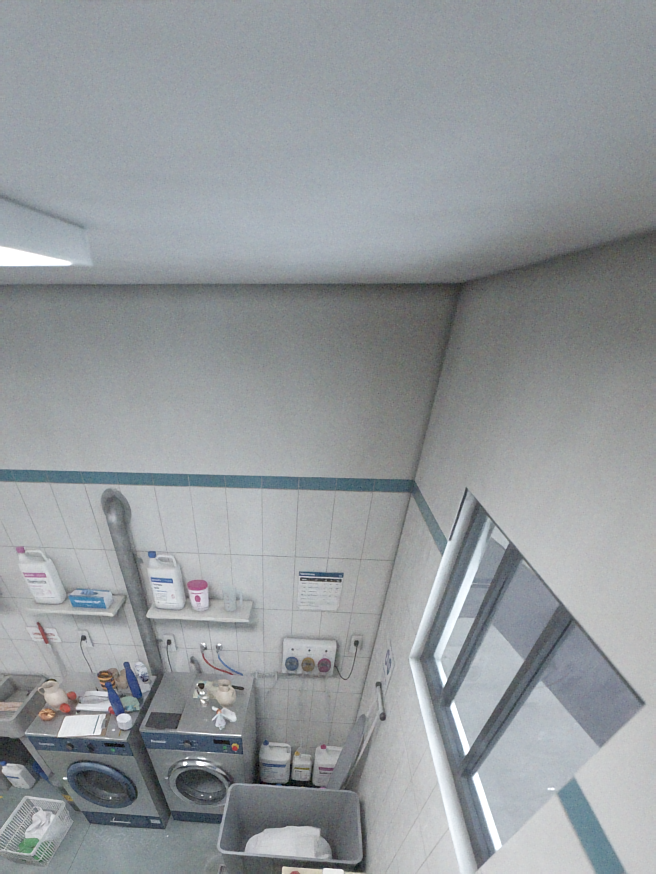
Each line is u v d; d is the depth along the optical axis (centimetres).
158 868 296.4
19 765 333.4
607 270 65.4
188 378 162.4
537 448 82.2
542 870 70.3
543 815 71.1
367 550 208.7
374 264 90.5
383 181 36.1
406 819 154.1
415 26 17.0
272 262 87.7
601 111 23.9
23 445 185.6
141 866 297.4
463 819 114.4
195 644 264.9
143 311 149.0
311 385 160.8
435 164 32.1
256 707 305.8
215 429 174.7
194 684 265.4
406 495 187.8
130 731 235.5
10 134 27.1
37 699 289.5
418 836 138.4
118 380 164.8
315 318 146.6
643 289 57.6
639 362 57.3
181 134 27.0
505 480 94.9
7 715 277.7
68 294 147.3
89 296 147.2
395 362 153.6
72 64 19.6
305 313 145.8
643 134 26.8
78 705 249.0
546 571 75.8
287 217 48.9
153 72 20.2
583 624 64.7
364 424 168.9
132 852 305.2
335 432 171.8
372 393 161.1
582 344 70.3
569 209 45.0
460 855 106.7
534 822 73.6
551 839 68.5
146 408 171.1
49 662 288.6
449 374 143.2
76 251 53.0
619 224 52.0
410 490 186.1
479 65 19.6
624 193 39.3
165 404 169.5
